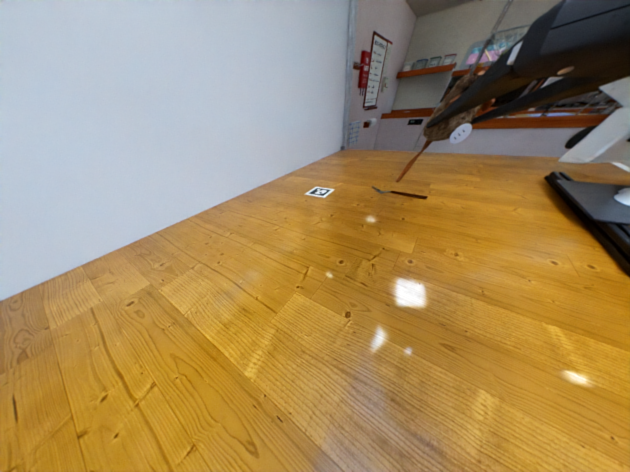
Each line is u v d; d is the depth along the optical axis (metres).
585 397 0.160
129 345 0.227
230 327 0.236
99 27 0.258
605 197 0.376
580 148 0.099
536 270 0.274
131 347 0.225
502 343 0.198
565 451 0.137
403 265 0.302
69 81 0.259
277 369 0.194
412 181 0.603
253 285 0.291
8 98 0.230
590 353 0.185
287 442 0.151
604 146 0.091
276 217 0.470
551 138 1.142
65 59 0.248
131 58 0.294
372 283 0.277
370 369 0.188
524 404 0.159
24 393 0.193
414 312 0.234
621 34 0.073
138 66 0.304
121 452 0.153
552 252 0.301
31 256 0.308
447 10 1.853
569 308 0.224
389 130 2.686
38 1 0.217
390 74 2.140
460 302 0.241
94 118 0.292
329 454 0.144
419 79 2.387
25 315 0.276
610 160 0.098
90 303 0.286
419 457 0.140
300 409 0.167
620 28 0.072
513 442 0.142
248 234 0.414
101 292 0.303
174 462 0.147
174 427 0.164
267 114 0.555
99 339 0.236
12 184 0.261
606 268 0.268
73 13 0.238
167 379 0.194
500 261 0.294
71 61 0.253
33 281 0.324
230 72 0.419
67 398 0.187
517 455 0.137
